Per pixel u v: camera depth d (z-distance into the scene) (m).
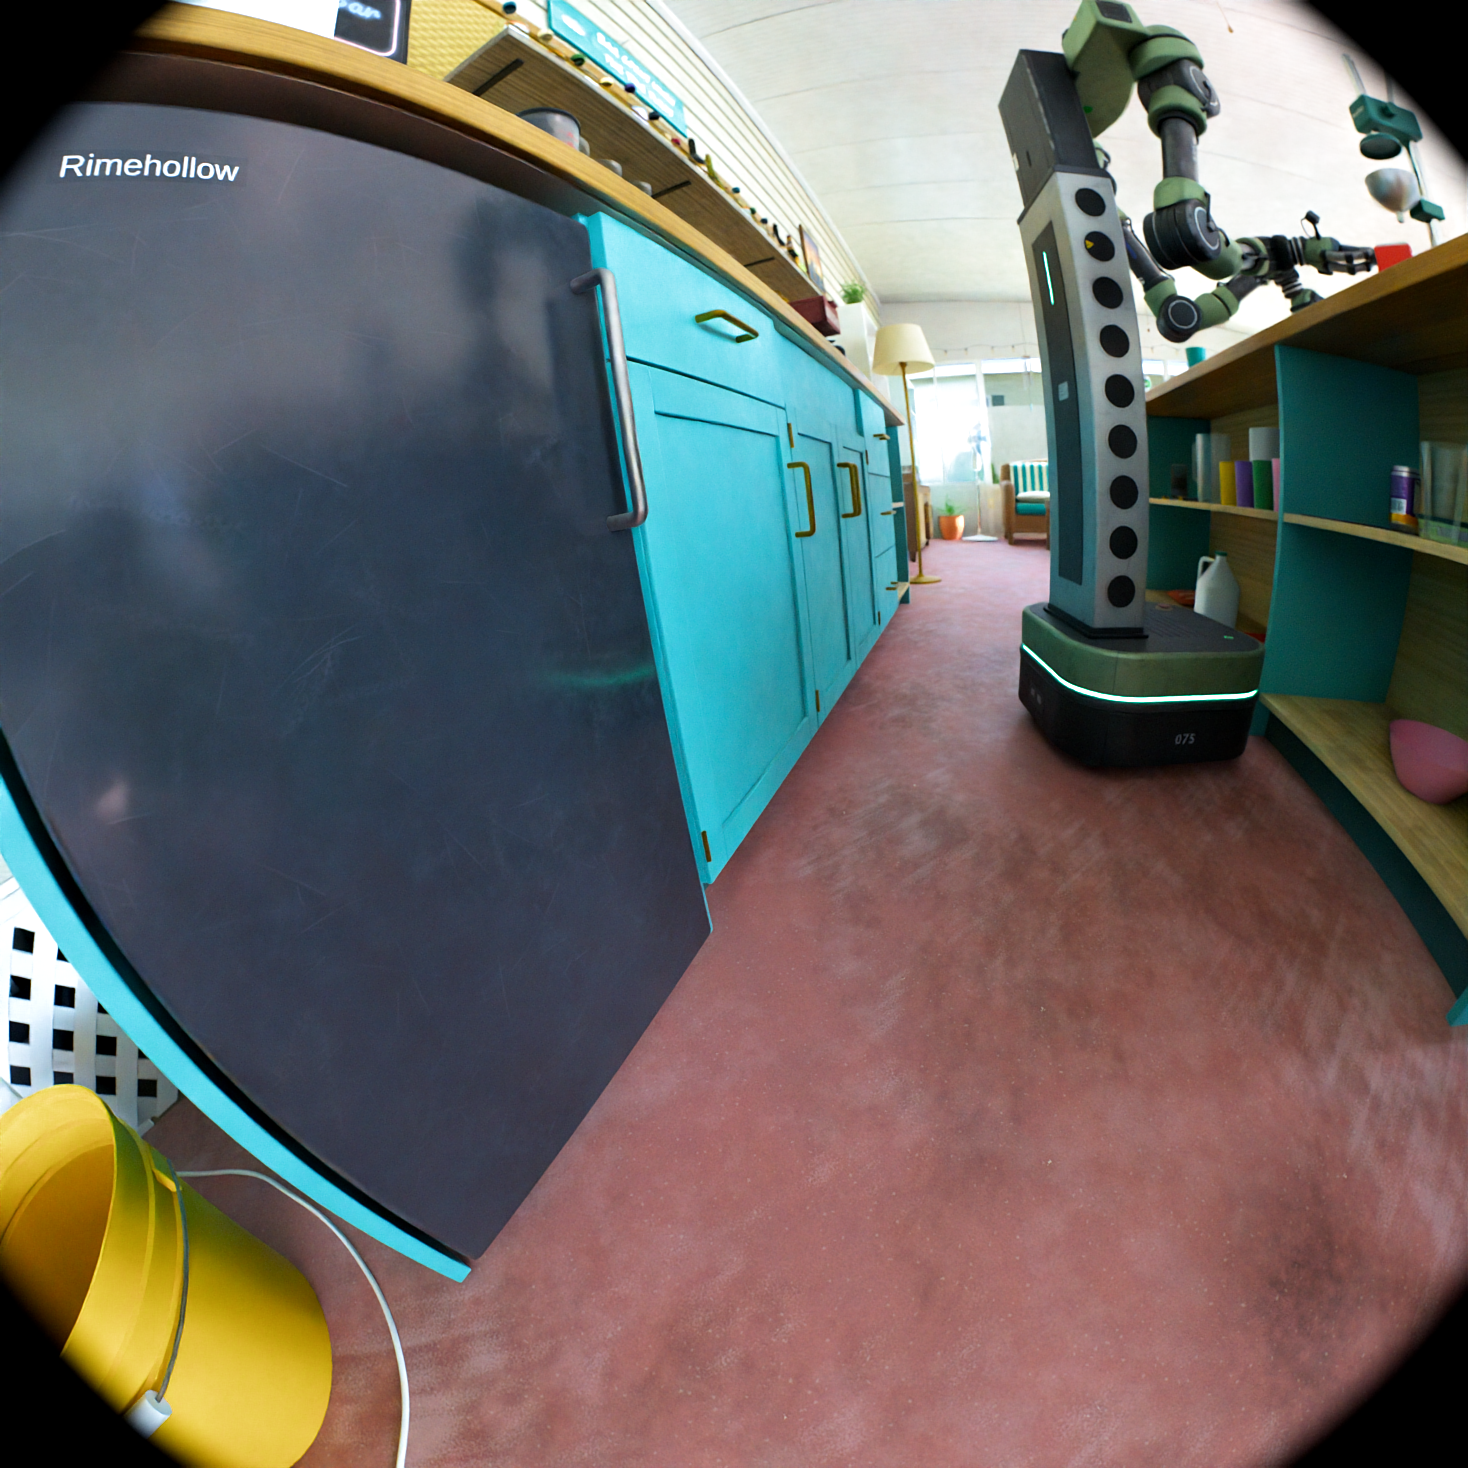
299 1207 0.305
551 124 0.470
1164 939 0.520
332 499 0.215
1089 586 0.845
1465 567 0.386
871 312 4.497
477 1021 0.318
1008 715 1.192
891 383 4.533
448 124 0.186
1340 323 0.366
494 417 0.304
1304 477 0.637
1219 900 0.541
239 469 0.165
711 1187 0.376
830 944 0.649
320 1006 0.214
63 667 0.104
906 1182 0.353
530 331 0.315
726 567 0.659
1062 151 0.491
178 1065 0.144
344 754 0.238
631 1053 0.527
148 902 0.138
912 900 0.697
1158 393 1.220
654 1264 0.308
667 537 0.518
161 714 0.148
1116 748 0.827
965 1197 0.327
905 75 1.289
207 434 0.146
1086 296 0.608
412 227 0.206
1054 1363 0.172
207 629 0.165
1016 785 0.914
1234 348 0.702
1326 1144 0.213
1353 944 0.379
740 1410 0.188
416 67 0.410
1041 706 1.017
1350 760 0.560
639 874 0.503
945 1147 0.376
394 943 0.263
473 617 0.314
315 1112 0.197
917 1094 0.435
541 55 0.474
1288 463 0.646
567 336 0.350
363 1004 0.239
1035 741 1.055
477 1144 0.302
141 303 0.094
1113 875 0.648
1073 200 0.527
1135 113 1.081
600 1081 0.445
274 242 0.138
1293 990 0.376
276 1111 0.176
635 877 0.497
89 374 0.085
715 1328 0.253
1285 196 1.086
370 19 0.255
